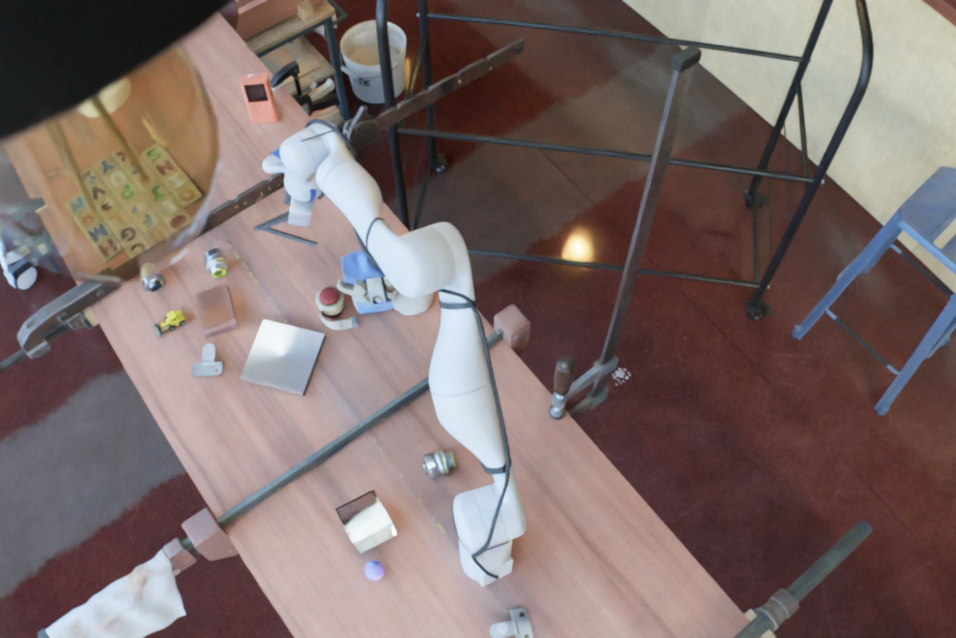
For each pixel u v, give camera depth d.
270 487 1.689
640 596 1.630
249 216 2.033
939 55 2.668
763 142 3.527
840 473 2.857
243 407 1.805
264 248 1.991
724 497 2.820
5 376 2.992
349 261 1.843
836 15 2.943
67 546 2.705
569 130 3.537
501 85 3.650
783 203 3.382
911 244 3.257
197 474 1.734
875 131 3.100
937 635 2.589
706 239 3.295
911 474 2.853
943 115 2.791
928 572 2.689
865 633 2.600
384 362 1.859
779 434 2.925
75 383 2.984
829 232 3.320
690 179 3.429
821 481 2.844
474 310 1.303
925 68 2.747
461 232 3.297
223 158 2.115
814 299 3.177
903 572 2.692
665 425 2.939
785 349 3.078
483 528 1.367
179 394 1.817
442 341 1.332
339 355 1.865
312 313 1.912
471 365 1.313
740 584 2.682
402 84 3.596
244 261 1.974
